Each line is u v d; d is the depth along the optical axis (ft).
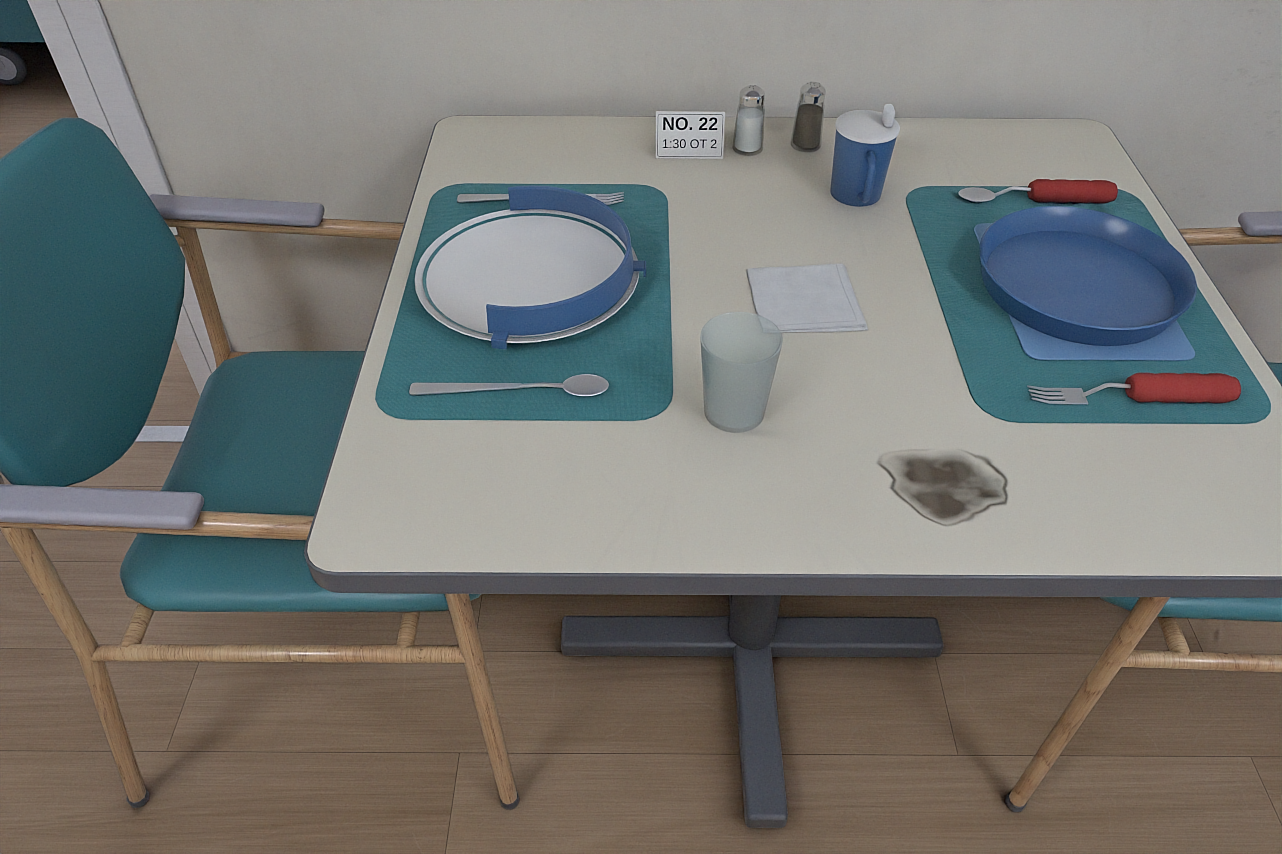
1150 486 2.973
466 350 3.389
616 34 4.408
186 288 5.376
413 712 5.120
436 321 3.499
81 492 3.216
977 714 5.126
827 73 4.535
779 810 4.591
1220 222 5.103
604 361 3.353
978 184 4.168
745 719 4.915
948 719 5.105
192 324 5.558
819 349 3.411
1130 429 3.143
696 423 3.153
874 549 2.800
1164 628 3.933
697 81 4.564
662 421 3.159
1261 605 3.808
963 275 3.705
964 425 3.153
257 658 3.815
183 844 4.636
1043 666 5.328
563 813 4.748
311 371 4.716
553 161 4.284
